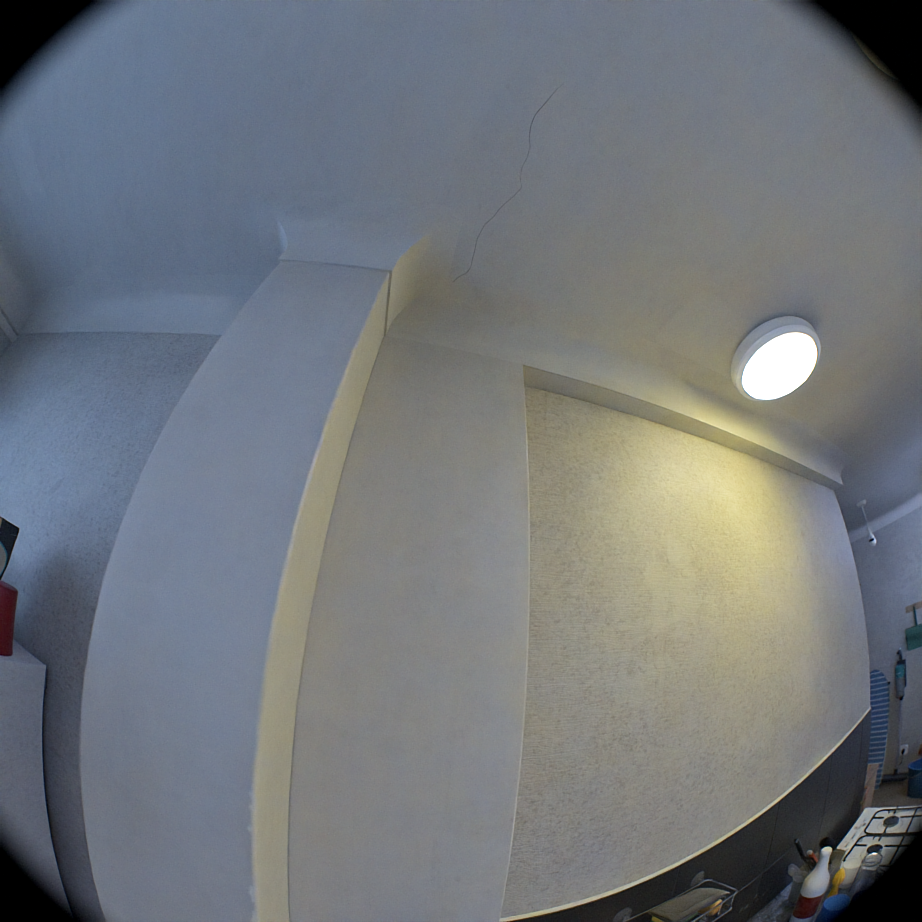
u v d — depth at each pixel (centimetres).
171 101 23.3
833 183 22.7
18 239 29.8
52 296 52.2
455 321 70.3
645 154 35.8
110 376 53.7
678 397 79.1
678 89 23.5
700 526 67.9
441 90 31.5
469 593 45.3
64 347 53.5
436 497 51.3
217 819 14.6
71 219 35.2
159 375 57.0
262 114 31.8
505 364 69.0
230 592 25.7
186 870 9.8
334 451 42.4
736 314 58.5
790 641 57.1
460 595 44.9
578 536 59.9
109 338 58.4
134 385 54.4
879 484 107.8
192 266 57.9
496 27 21.2
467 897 22.0
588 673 47.8
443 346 67.8
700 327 64.5
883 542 139.6
